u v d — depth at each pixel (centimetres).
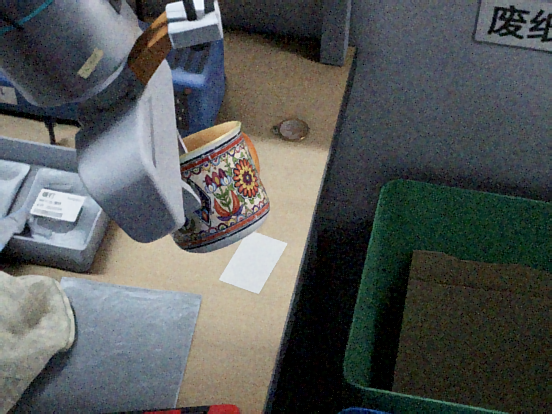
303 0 154.6
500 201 169.1
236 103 150.7
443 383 189.9
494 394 189.1
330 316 200.5
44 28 83.4
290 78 153.7
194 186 98.6
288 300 131.6
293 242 136.7
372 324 186.1
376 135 169.0
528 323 181.3
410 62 158.4
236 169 100.4
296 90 152.3
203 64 139.5
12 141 140.9
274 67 154.9
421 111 164.1
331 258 189.9
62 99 87.3
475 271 178.8
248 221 100.9
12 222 134.4
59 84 86.3
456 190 169.4
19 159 142.9
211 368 125.9
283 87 152.6
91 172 87.1
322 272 192.8
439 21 152.7
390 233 177.4
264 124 148.4
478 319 182.6
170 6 90.5
